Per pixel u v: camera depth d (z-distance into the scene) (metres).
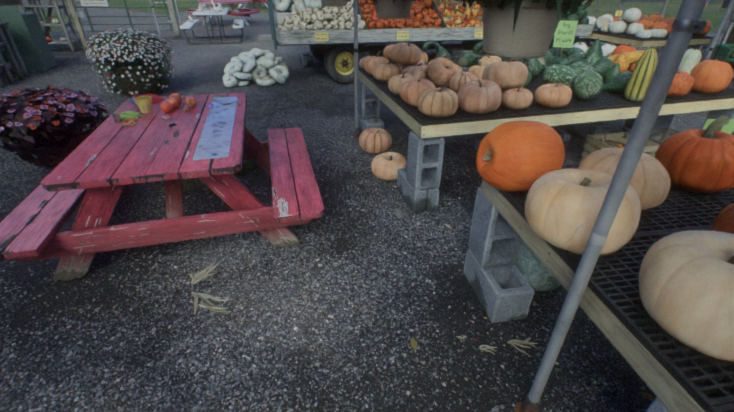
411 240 2.548
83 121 3.297
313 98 5.525
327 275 2.243
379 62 3.597
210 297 2.066
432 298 2.096
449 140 4.152
